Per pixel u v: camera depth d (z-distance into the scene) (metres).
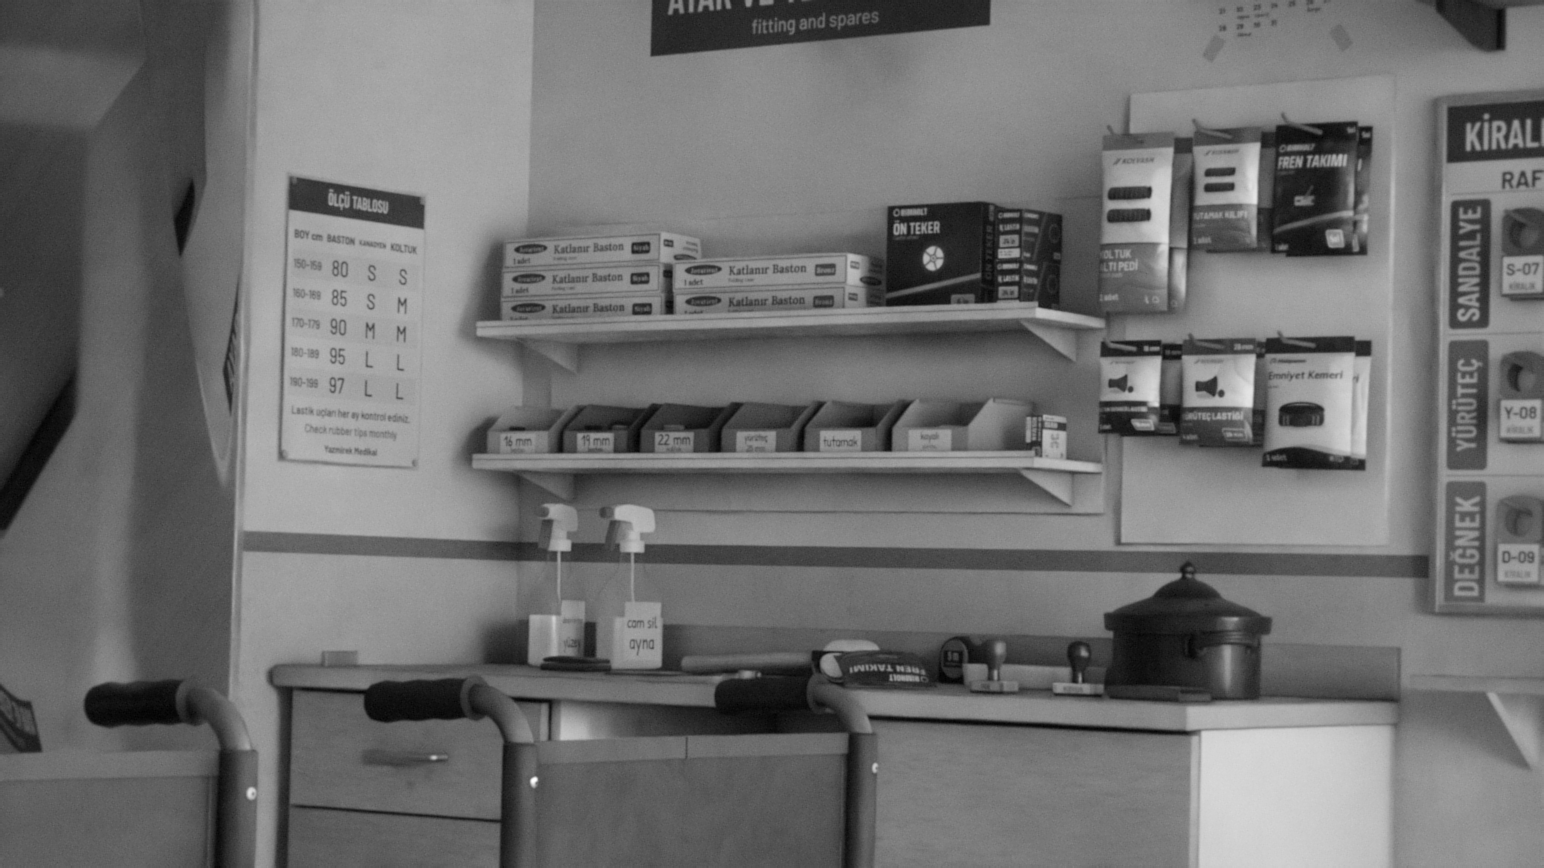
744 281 4.992
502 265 5.410
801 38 5.153
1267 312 4.648
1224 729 4.150
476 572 5.355
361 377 5.141
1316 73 4.638
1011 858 4.233
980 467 4.698
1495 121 4.460
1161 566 4.740
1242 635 4.316
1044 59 4.897
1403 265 4.547
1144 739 4.130
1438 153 4.501
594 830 2.736
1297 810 4.295
